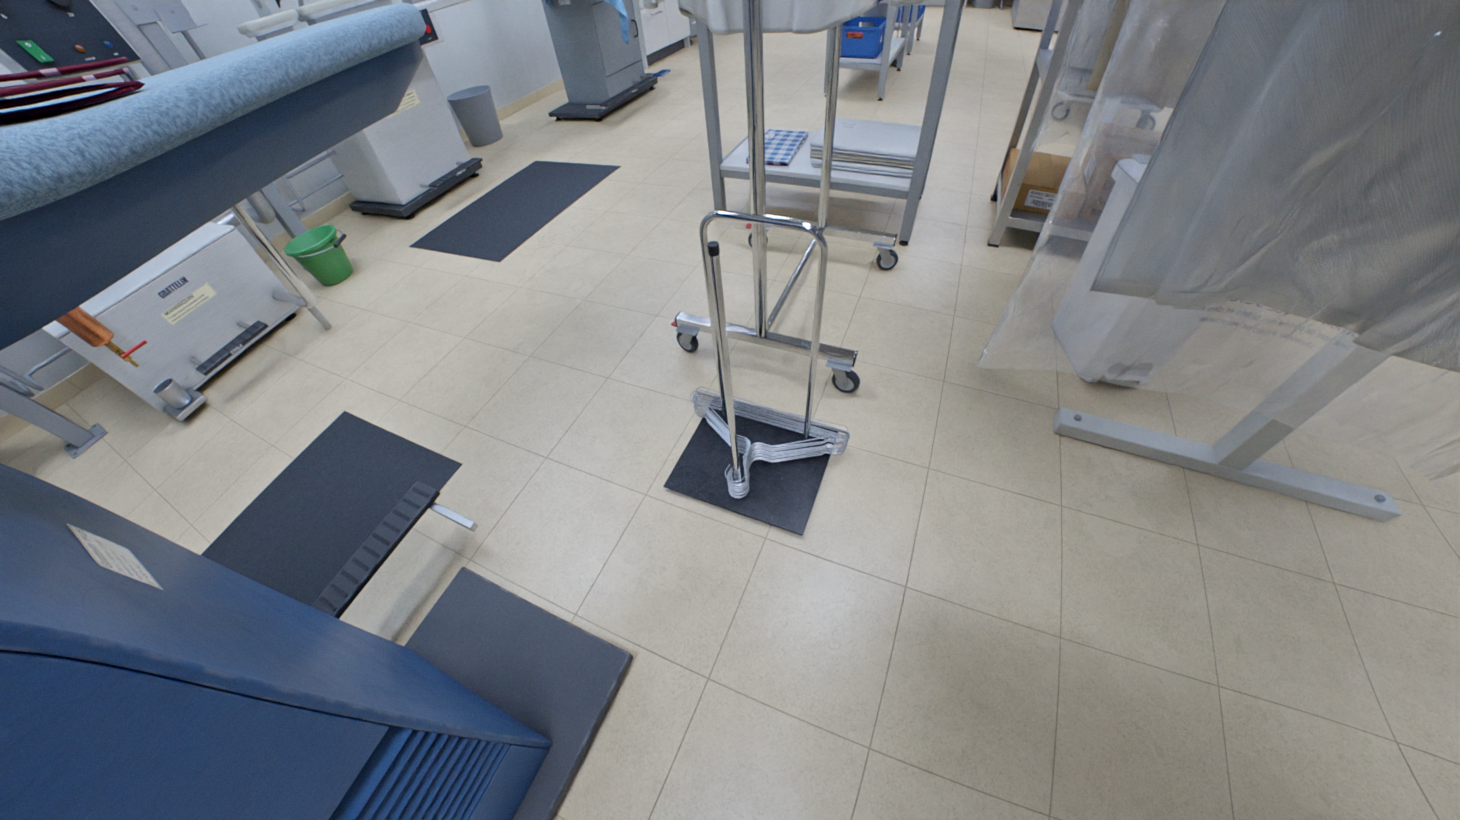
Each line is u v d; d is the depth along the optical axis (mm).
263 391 1426
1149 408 1106
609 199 2077
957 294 1450
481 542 1016
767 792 693
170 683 223
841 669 802
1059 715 717
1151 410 1102
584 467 1128
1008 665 778
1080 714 714
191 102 274
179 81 272
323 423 1301
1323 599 767
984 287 1465
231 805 264
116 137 242
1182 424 1066
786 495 1020
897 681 781
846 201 1895
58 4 791
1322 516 872
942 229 1708
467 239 1942
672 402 1243
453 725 475
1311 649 717
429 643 819
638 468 1115
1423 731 621
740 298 1513
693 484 1056
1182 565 850
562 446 1175
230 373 1513
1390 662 685
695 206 1959
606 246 1801
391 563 994
